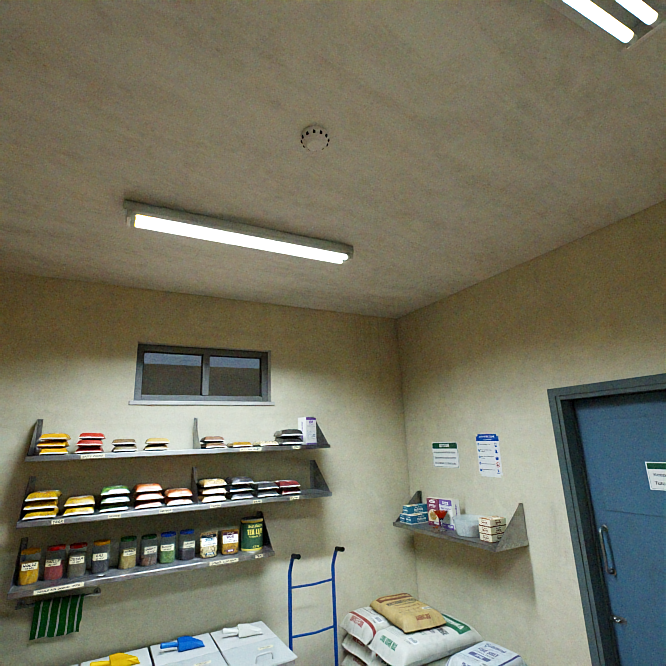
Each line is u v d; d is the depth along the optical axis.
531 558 2.711
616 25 1.148
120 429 2.870
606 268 2.450
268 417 3.365
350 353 3.861
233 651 2.525
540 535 2.670
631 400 2.371
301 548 3.240
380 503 3.640
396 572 3.556
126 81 1.377
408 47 1.296
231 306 3.442
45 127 1.559
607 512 2.432
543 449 2.701
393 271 3.018
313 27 1.222
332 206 2.155
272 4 1.154
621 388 2.321
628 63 1.382
